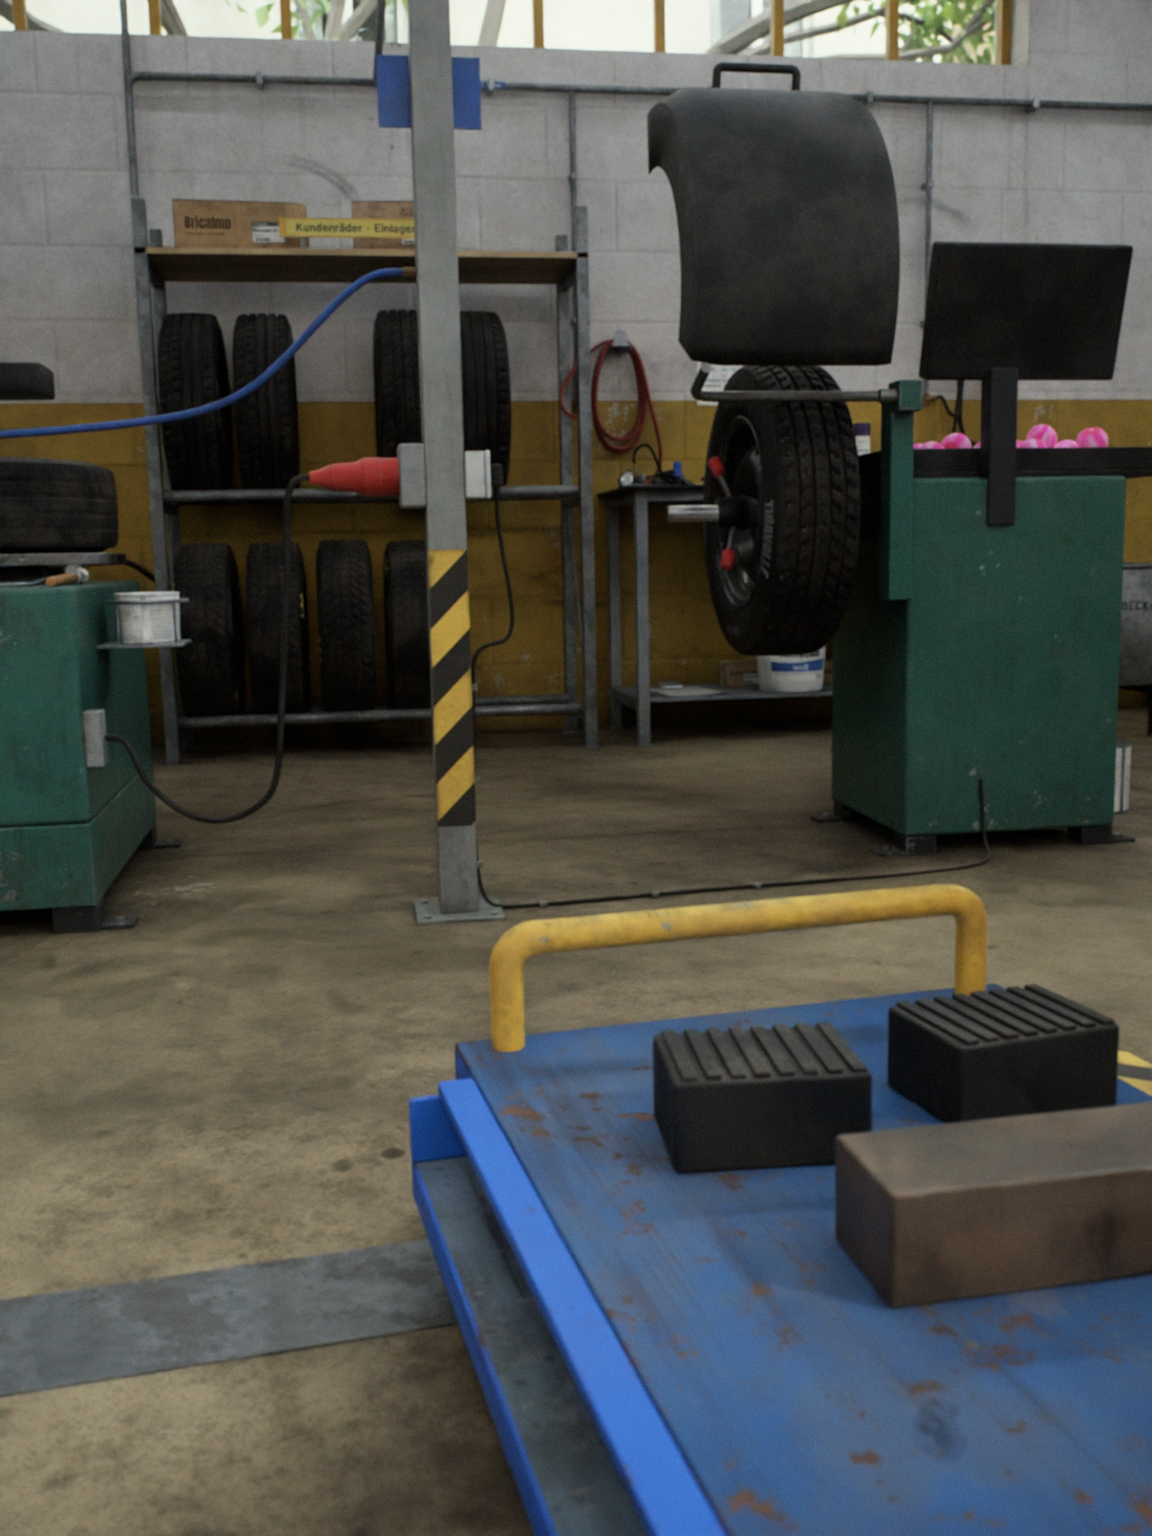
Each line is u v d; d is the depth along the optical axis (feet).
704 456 17.576
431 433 8.148
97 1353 3.900
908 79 17.295
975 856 9.953
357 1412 3.616
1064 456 9.901
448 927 8.343
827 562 9.436
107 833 8.833
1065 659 9.986
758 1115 3.672
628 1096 4.219
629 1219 3.439
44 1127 5.493
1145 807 11.659
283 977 7.410
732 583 10.668
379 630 17.250
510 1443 3.056
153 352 14.667
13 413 16.220
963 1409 2.650
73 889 8.314
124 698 9.733
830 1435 2.581
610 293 17.100
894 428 9.473
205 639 14.883
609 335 17.172
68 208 15.994
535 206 16.811
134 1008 6.943
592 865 9.923
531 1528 3.170
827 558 9.423
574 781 13.603
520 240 16.841
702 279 8.680
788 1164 3.701
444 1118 4.381
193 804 12.755
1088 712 10.074
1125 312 18.177
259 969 7.564
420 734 17.455
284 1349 3.903
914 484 9.622
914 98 17.151
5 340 16.092
